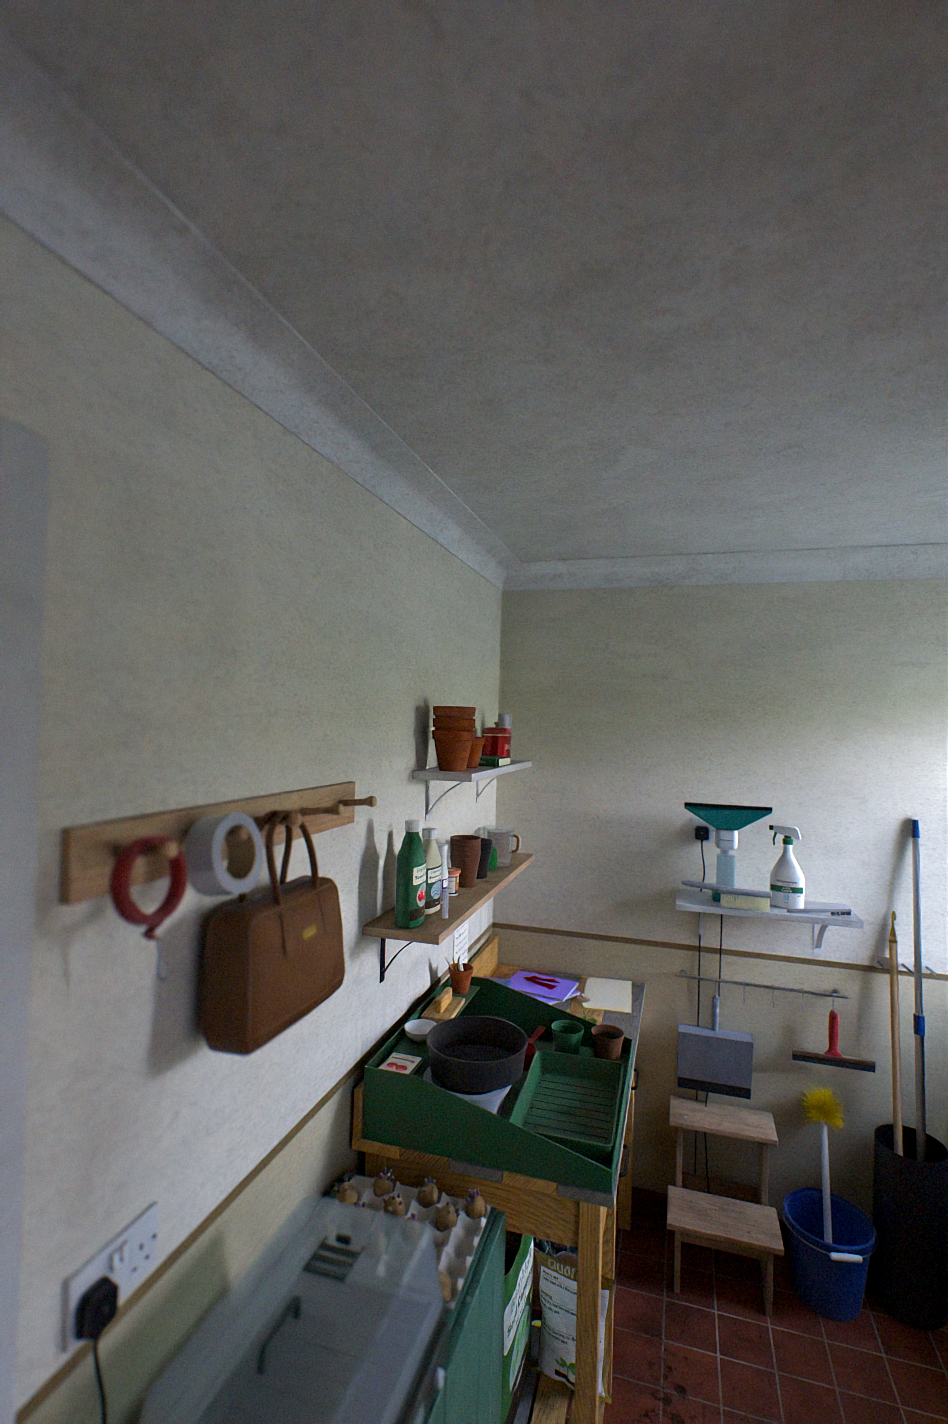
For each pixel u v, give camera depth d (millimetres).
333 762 1421
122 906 797
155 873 920
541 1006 2007
